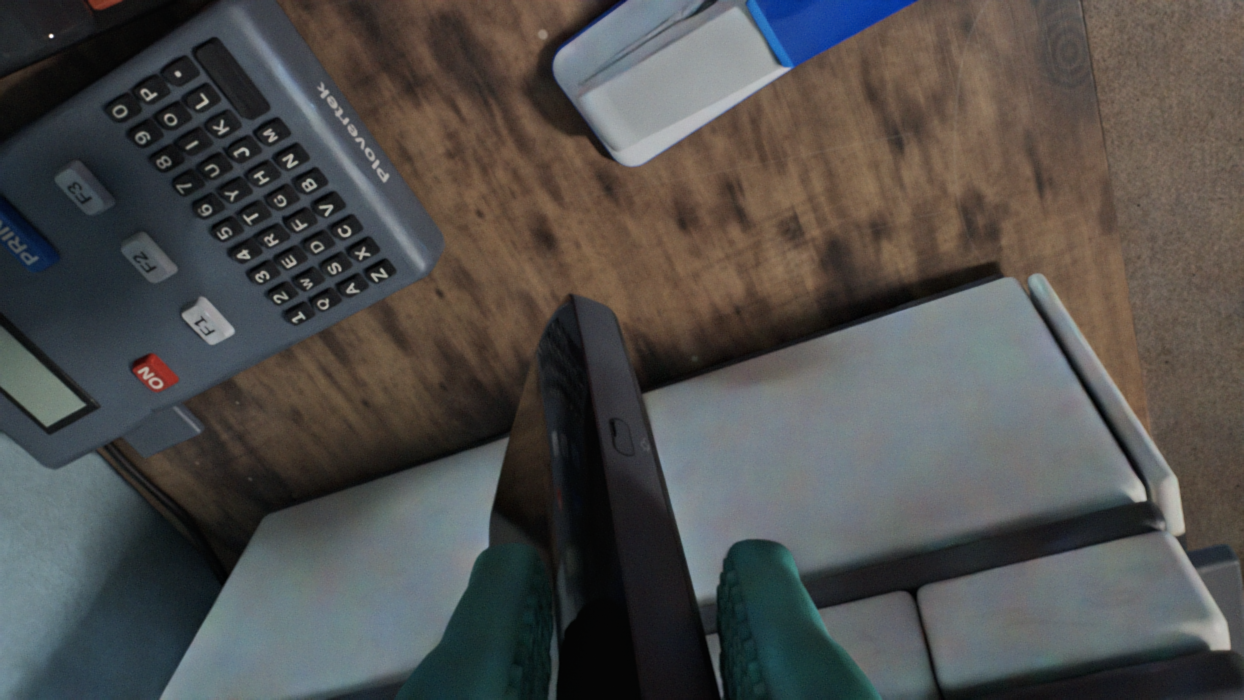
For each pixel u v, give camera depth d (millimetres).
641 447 122
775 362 345
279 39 285
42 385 341
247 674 329
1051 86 298
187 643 460
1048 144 310
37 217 306
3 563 386
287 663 324
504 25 298
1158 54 996
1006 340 298
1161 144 1054
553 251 346
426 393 391
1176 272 1148
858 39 294
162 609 453
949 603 228
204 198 301
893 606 234
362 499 395
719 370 357
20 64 257
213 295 324
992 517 244
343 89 314
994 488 251
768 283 348
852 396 309
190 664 350
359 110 318
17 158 295
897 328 329
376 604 330
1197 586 204
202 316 324
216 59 276
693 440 327
